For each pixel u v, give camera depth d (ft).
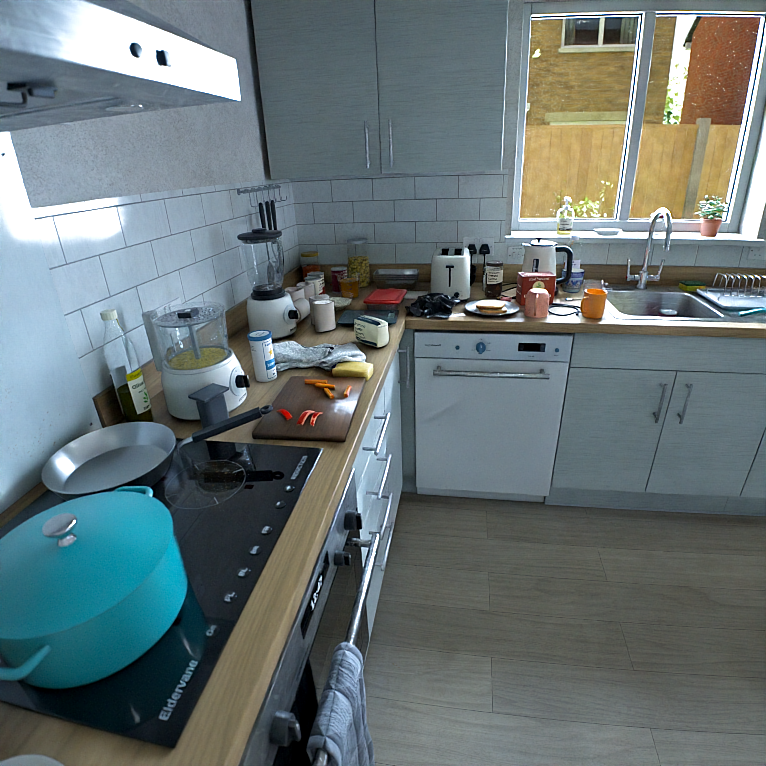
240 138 5.473
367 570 2.964
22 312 2.759
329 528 2.702
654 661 4.605
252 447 3.208
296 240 7.486
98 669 1.677
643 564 5.783
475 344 5.735
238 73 5.311
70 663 1.610
